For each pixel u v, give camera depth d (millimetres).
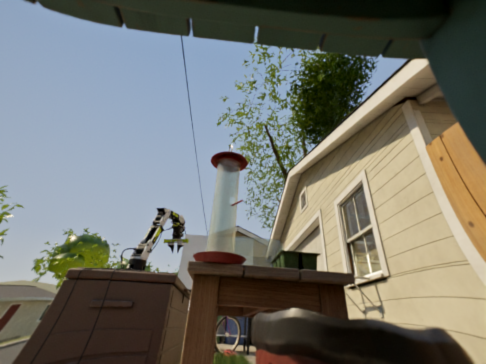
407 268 2310
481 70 238
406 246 2339
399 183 2503
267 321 296
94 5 359
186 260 4721
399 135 2569
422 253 2158
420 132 2272
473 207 1785
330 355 241
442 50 276
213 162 761
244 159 737
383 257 2623
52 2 367
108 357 1097
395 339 241
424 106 2474
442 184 1998
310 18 277
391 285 2503
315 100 6586
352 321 250
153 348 1119
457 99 250
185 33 379
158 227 1624
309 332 252
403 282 2350
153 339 1134
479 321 1813
